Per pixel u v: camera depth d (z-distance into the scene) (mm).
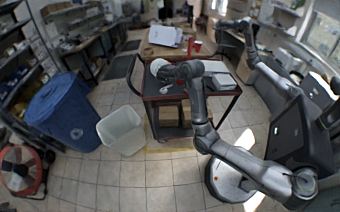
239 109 1636
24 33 535
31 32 642
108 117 979
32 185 663
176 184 1041
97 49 2197
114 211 831
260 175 259
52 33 1057
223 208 850
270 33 1495
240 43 2535
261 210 752
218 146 421
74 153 1188
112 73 2283
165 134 1194
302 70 1061
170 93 700
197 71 374
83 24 1841
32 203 591
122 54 2907
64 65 1529
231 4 2371
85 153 1205
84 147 1077
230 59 2613
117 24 2797
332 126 181
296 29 908
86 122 987
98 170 1093
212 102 1723
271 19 1309
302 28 809
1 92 370
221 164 920
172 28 940
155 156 1231
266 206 765
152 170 1133
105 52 2283
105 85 2031
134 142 1063
